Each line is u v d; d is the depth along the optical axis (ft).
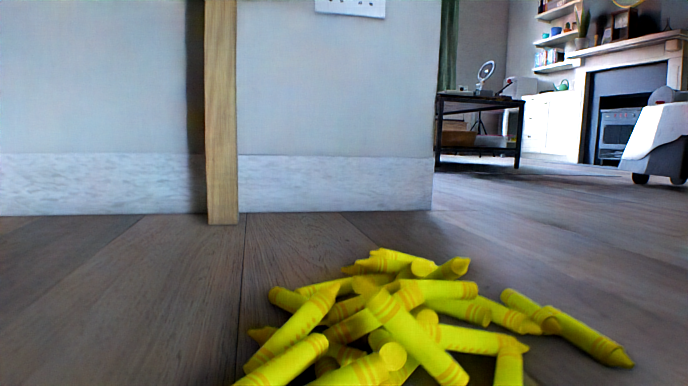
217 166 2.220
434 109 2.890
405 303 0.963
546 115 14.747
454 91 7.953
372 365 0.678
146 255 1.658
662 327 1.077
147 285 1.323
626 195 4.412
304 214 2.688
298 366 0.746
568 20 14.761
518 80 16.101
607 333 1.051
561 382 0.827
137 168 2.470
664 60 9.786
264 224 2.339
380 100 2.789
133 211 2.511
